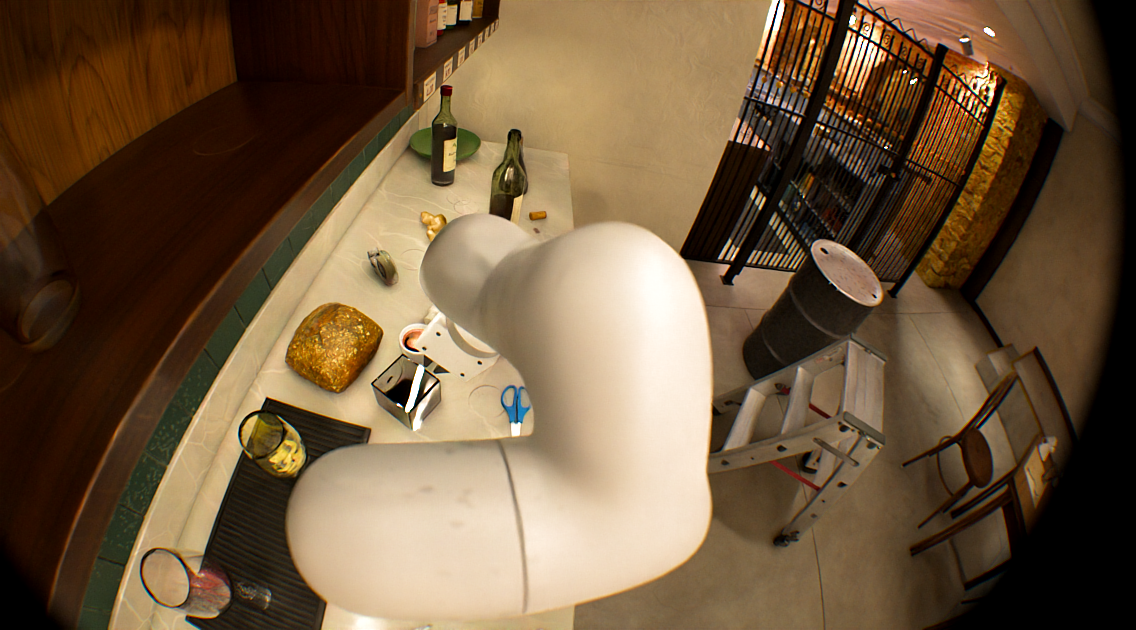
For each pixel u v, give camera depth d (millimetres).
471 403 587
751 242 2055
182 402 353
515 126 1590
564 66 1424
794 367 1112
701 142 1525
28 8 100
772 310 1626
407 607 70
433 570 77
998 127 1419
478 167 1256
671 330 111
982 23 1140
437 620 73
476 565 80
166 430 310
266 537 320
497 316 168
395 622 267
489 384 622
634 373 104
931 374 1446
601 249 126
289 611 234
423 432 529
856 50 4216
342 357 552
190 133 296
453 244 234
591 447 101
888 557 562
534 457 116
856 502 903
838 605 487
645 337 108
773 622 553
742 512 1026
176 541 248
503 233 243
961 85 1177
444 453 117
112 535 147
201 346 147
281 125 325
